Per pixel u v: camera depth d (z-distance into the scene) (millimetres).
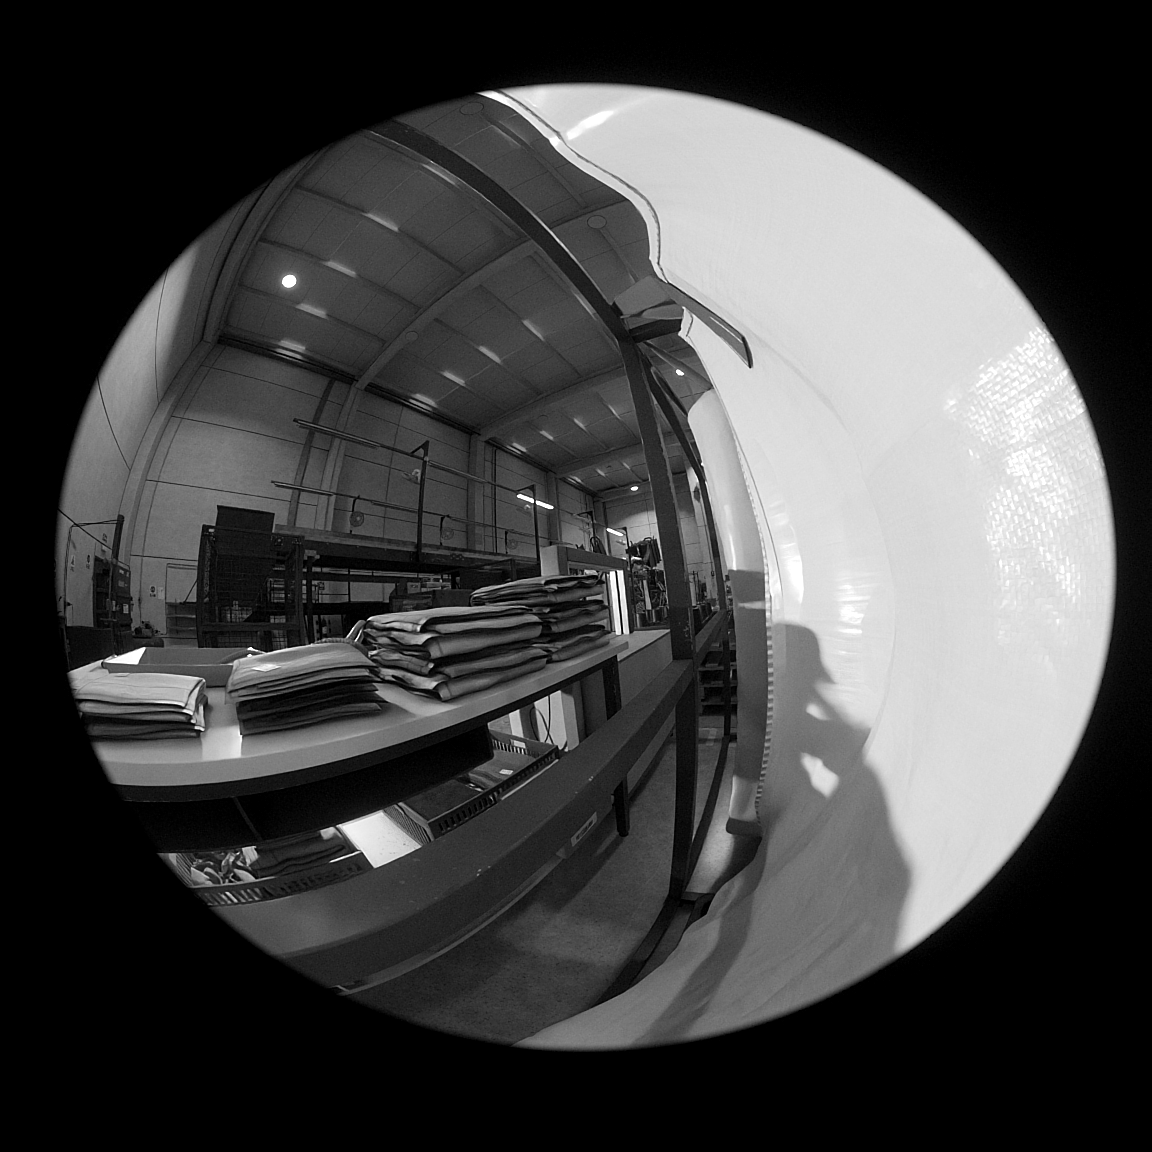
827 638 229
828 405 161
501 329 6902
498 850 93
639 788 1173
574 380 9697
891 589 159
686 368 653
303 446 5850
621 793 843
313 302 3318
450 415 10844
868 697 168
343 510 7190
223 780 77
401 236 2472
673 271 230
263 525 2183
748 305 154
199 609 913
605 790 181
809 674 252
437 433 10634
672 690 366
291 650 311
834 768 170
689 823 461
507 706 503
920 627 89
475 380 9215
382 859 403
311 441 6018
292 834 129
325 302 3560
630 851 717
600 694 1089
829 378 118
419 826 505
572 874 606
